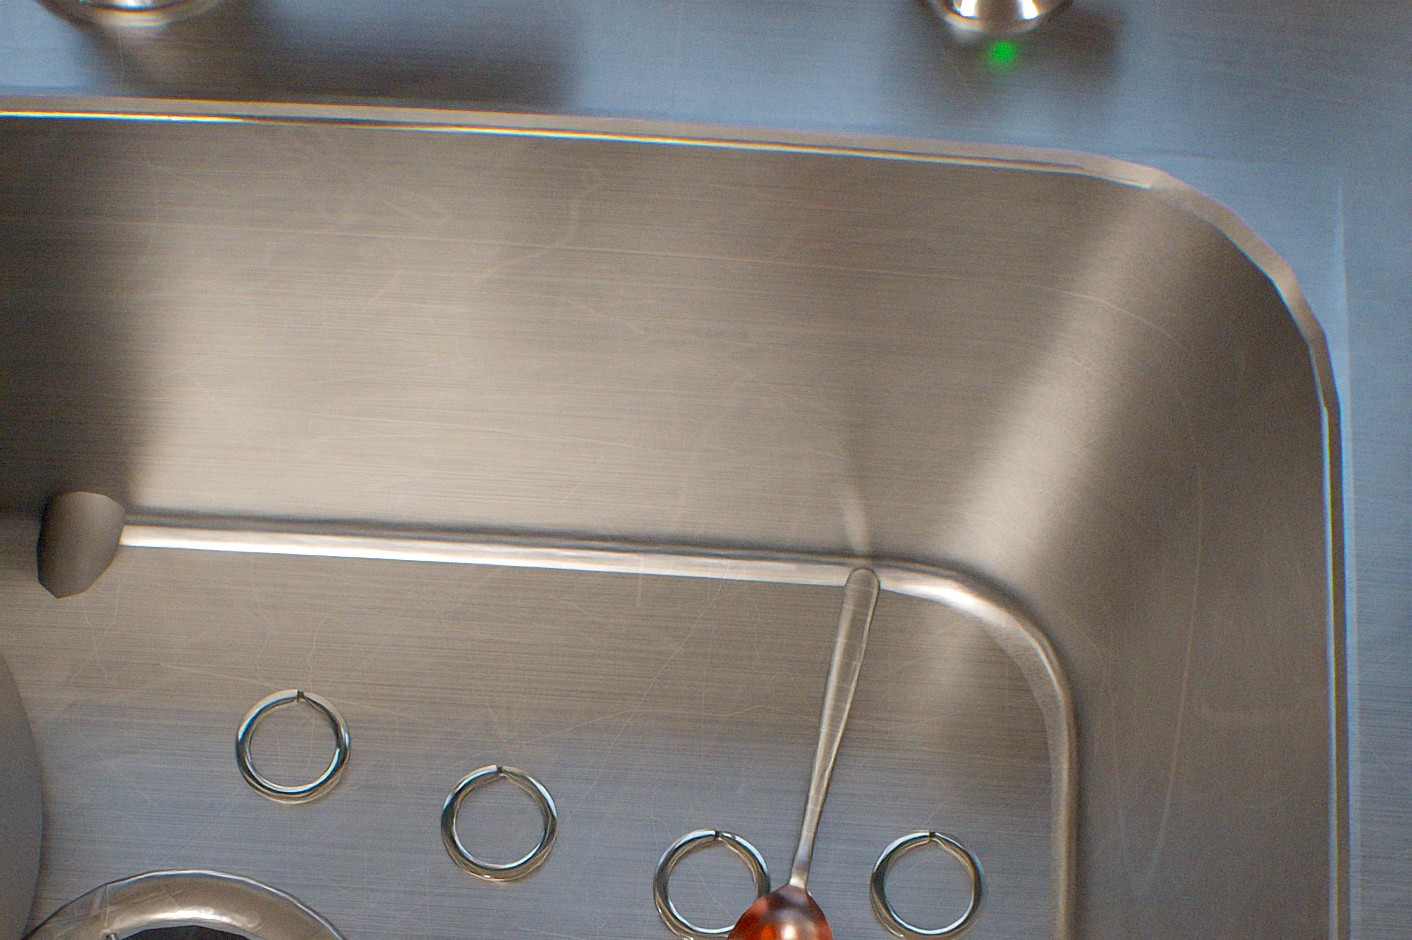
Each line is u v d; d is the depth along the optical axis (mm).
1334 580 457
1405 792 447
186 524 656
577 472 617
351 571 657
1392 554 456
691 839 639
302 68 476
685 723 649
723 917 638
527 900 639
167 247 524
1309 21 481
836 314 535
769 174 485
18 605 655
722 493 623
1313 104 477
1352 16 481
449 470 620
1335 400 464
